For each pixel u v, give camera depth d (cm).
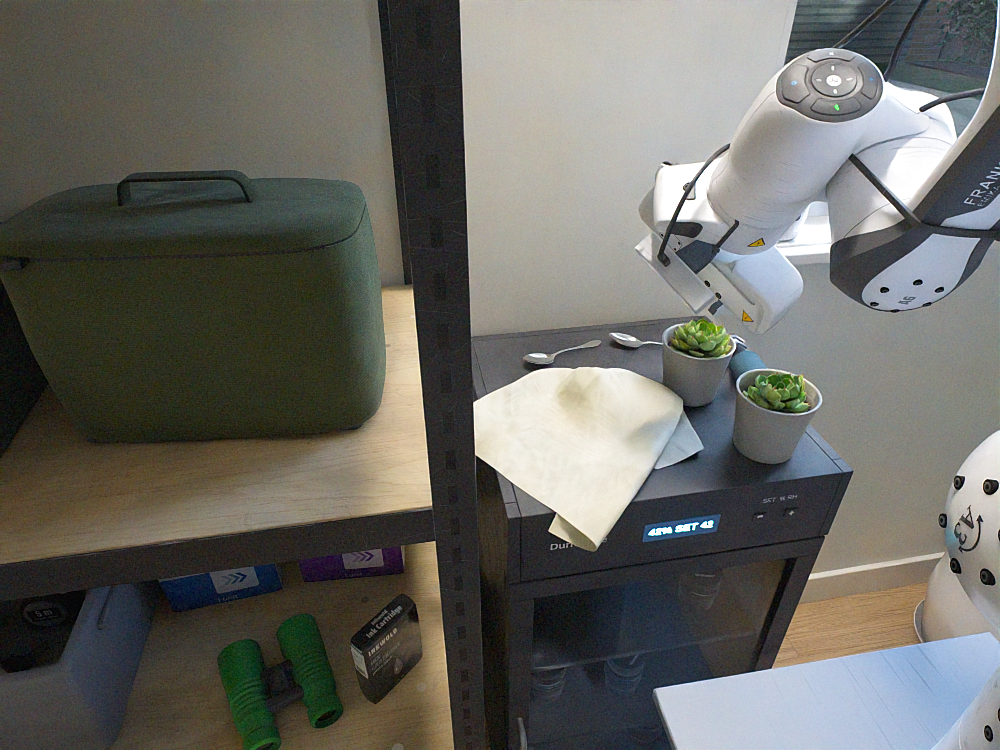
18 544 50.0
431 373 45.6
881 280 47.7
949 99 47.8
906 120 47.4
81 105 72.6
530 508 66.6
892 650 58.6
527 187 87.4
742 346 86.9
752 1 79.4
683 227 59.5
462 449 50.1
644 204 70.7
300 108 76.9
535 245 92.3
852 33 46.4
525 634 77.1
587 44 78.7
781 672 56.8
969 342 119.0
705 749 51.3
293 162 80.1
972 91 47.1
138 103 73.5
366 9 72.5
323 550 53.8
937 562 156.7
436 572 99.8
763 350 111.0
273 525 51.6
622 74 81.4
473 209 87.7
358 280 54.6
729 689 55.5
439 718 80.6
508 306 97.1
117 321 51.5
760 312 65.0
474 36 76.0
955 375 123.3
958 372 122.9
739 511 71.5
